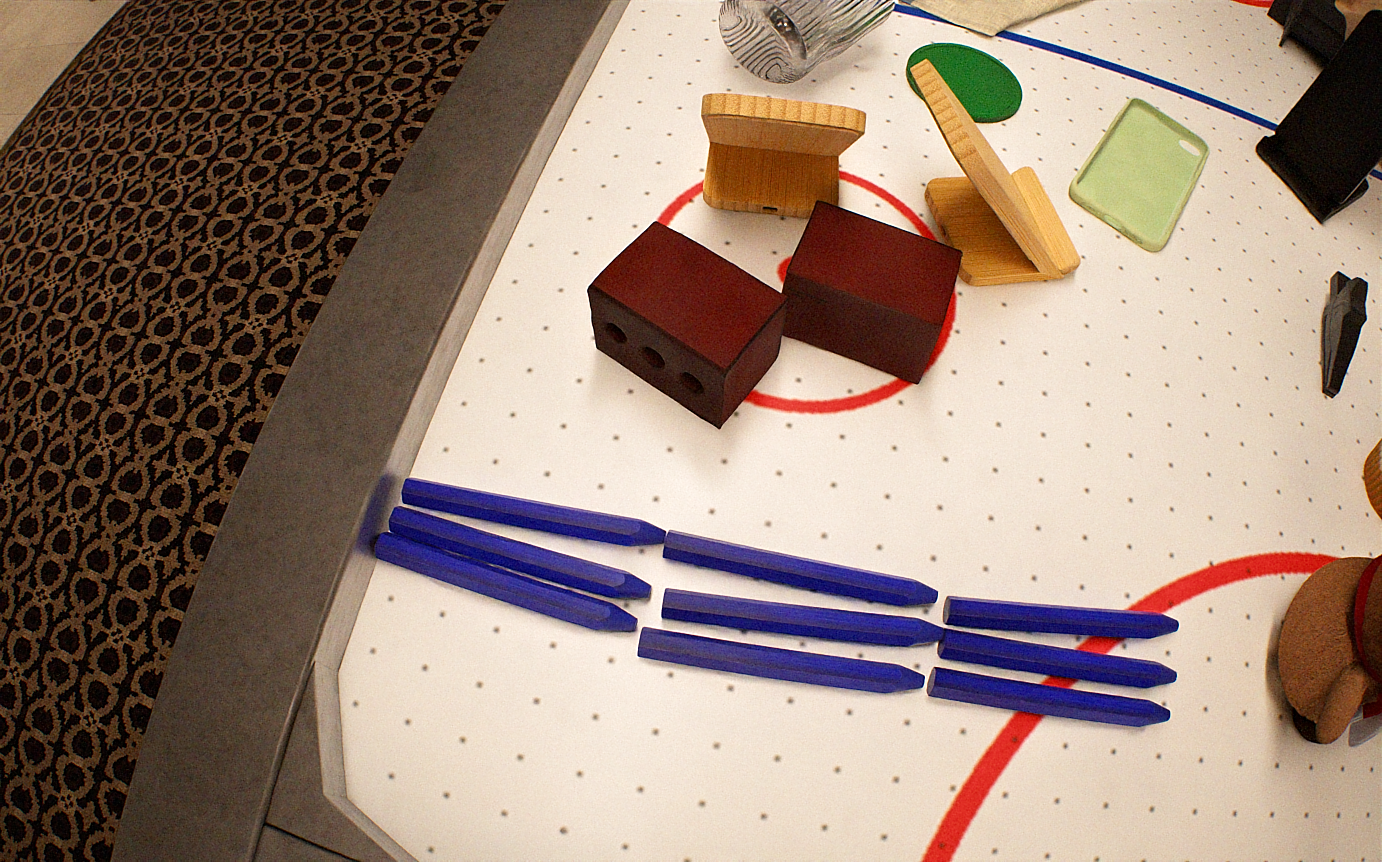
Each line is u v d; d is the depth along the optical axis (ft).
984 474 1.277
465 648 1.146
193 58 5.654
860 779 1.065
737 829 1.035
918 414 1.325
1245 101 1.778
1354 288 1.322
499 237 1.428
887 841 1.023
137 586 3.659
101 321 4.426
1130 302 1.441
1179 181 1.604
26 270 4.653
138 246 4.702
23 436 4.044
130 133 5.254
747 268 1.454
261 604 1.068
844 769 1.072
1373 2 1.651
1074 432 1.312
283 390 1.226
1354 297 1.324
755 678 1.133
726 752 1.085
